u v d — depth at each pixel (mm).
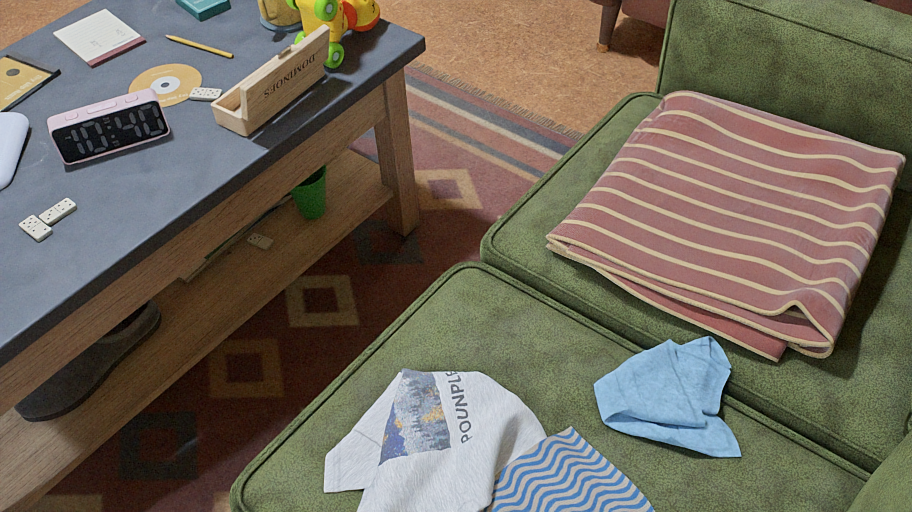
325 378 1521
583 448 940
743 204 1149
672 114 1258
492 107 2038
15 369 1105
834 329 979
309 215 1603
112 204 1186
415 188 1698
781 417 992
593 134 1345
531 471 910
